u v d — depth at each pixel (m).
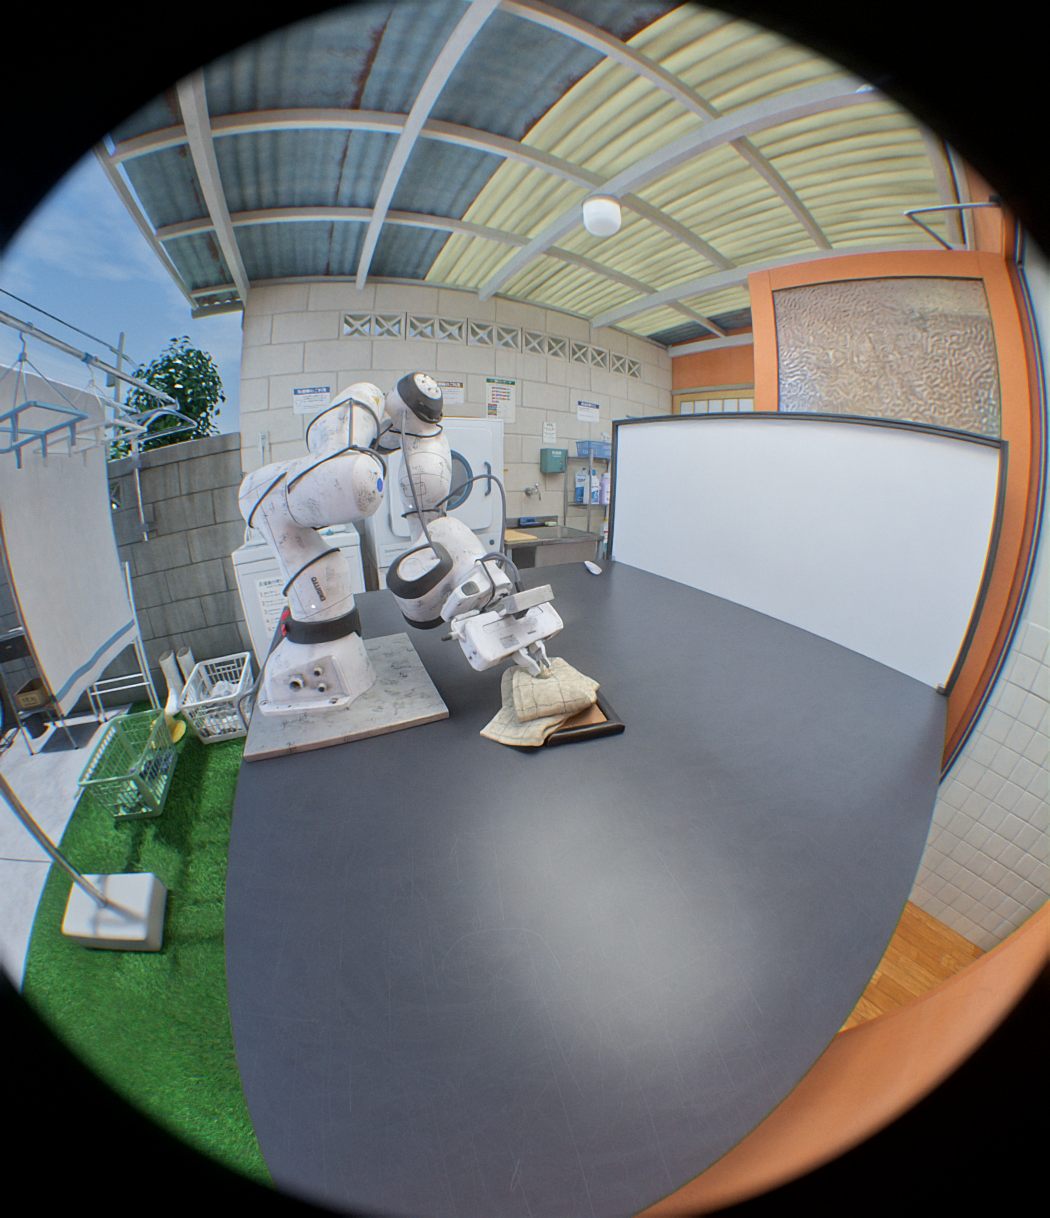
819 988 0.130
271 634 1.384
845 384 0.637
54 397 0.405
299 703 0.513
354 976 0.183
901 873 0.195
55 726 1.012
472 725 0.529
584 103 0.391
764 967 0.171
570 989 0.188
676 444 1.130
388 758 0.452
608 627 0.874
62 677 0.550
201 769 1.170
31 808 0.489
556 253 1.368
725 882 0.266
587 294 1.912
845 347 0.590
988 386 0.267
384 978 0.187
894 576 0.588
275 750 0.420
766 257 1.073
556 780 0.426
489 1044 0.142
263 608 1.335
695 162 0.583
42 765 0.727
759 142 0.367
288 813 0.339
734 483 0.970
